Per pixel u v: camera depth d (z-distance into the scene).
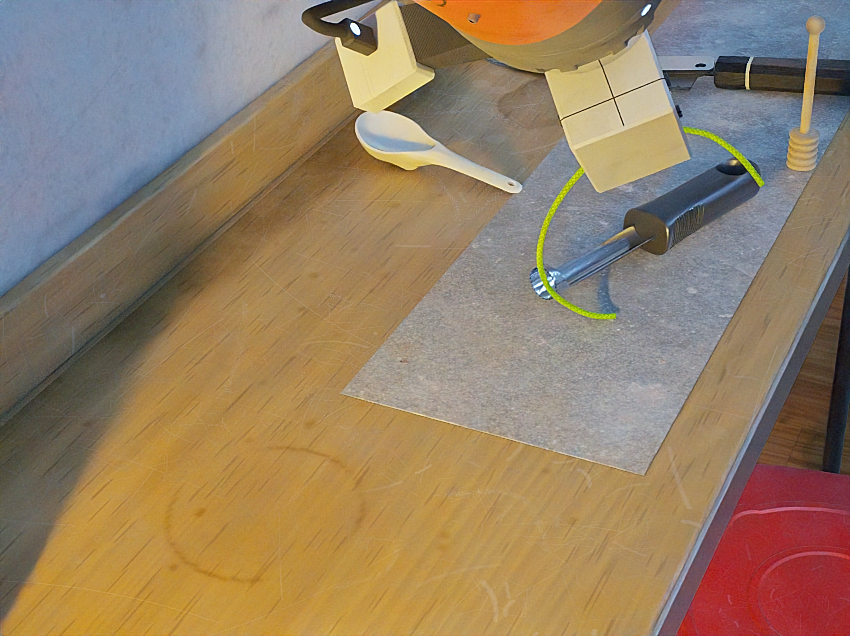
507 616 0.669
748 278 0.892
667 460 0.755
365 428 0.790
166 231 0.918
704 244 0.927
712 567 1.111
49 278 0.824
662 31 1.208
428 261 0.929
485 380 0.819
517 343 0.847
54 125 0.826
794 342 0.838
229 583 0.696
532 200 0.985
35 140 0.814
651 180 1.000
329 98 1.072
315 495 0.746
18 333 0.810
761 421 0.784
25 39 0.789
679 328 0.852
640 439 0.769
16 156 0.802
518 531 0.716
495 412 0.794
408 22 0.618
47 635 0.674
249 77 0.999
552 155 1.037
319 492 0.748
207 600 0.688
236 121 0.976
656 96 0.607
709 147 1.035
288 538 0.720
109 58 0.857
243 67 0.989
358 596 0.685
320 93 1.058
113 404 0.819
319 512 0.735
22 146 0.805
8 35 0.776
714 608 1.076
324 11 0.597
